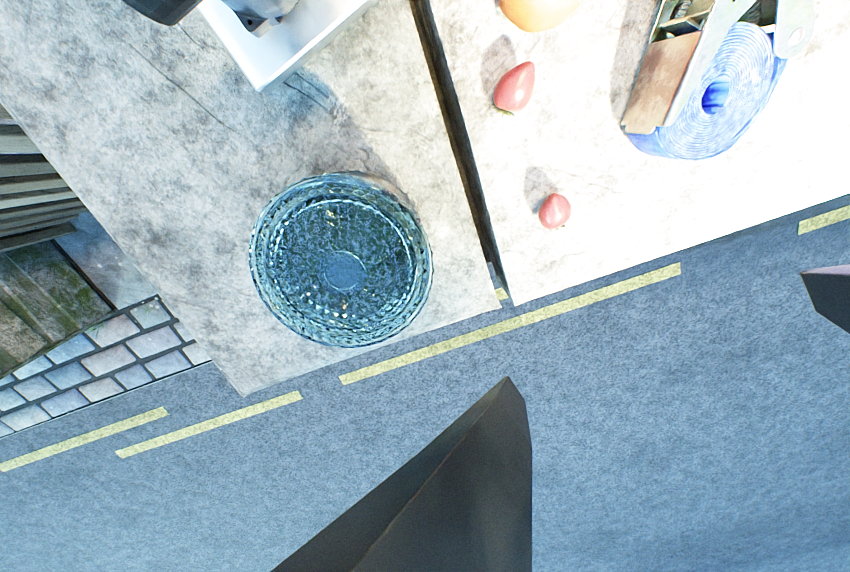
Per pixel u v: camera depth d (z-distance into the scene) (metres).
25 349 1.022
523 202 0.240
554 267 0.263
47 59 0.195
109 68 0.198
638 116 0.201
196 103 0.207
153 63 0.198
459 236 0.249
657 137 0.193
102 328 1.350
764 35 0.173
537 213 0.244
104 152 0.219
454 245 0.252
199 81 0.202
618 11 0.192
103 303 1.290
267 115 0.210
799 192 0.239
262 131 0.214
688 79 0.172
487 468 0.066
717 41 0.165
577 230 0.249
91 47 0.193
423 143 0.220
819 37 0.197
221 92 0.205
